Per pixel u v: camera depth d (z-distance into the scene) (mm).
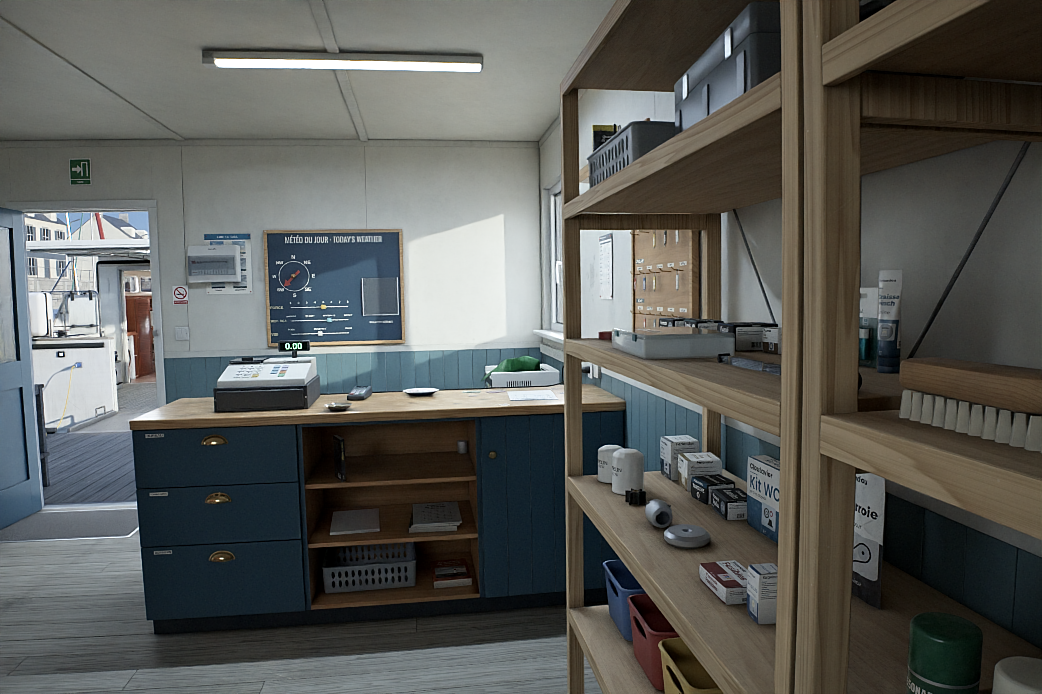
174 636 2770
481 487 2901
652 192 1489
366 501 3333
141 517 2678
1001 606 1005
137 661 2567
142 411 8505
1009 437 527
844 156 663
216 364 4589
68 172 4364
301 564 2787
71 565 3517
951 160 1092
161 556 2699
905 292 1215
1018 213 967
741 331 1387
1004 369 547
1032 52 600
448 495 3392
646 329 1430
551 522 2937
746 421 835
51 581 3306
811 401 692
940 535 1135
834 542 690
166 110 3769
